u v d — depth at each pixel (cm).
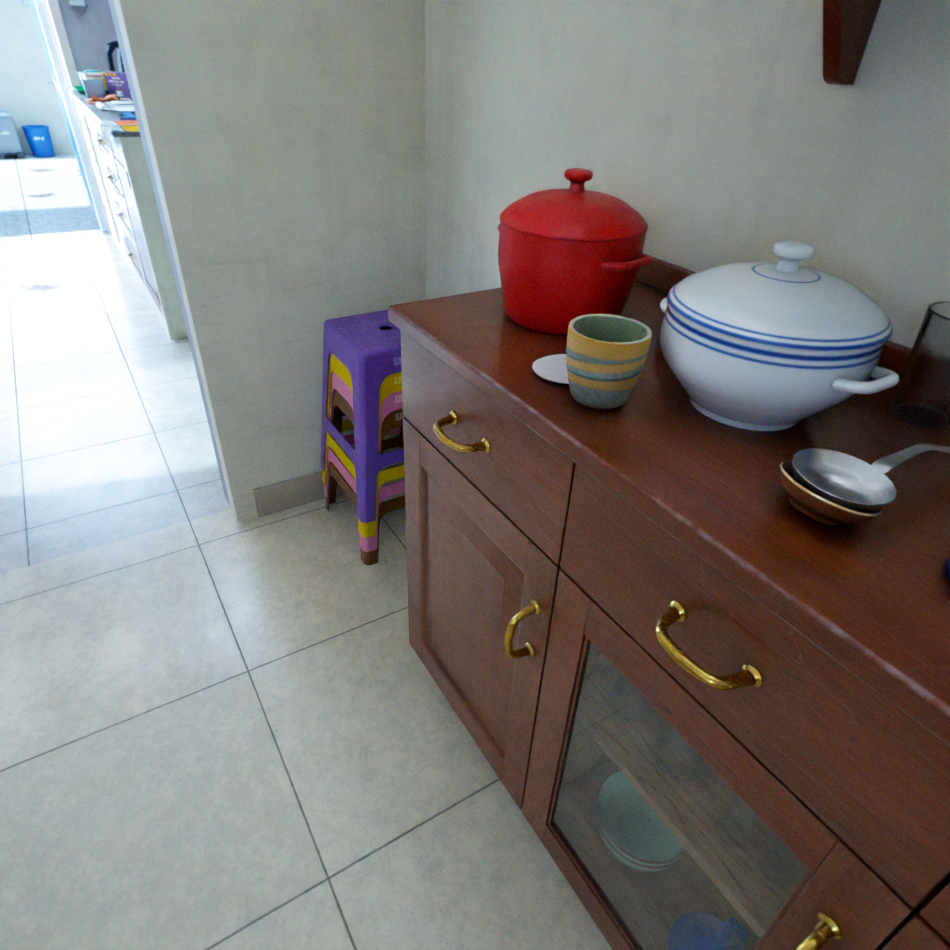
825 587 48.2
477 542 95.1
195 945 101.0
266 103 137.5
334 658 147.6
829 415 71.3
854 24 70.2
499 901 107.5
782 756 54.2
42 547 175.2
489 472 85.1
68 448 216.1
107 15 373.7
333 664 146.2
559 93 115.7
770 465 62.2
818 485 56.7
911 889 47.1
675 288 68.2
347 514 192.1
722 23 86.6
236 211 145.0
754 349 59.1
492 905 106.9
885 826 47.4
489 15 126.3
